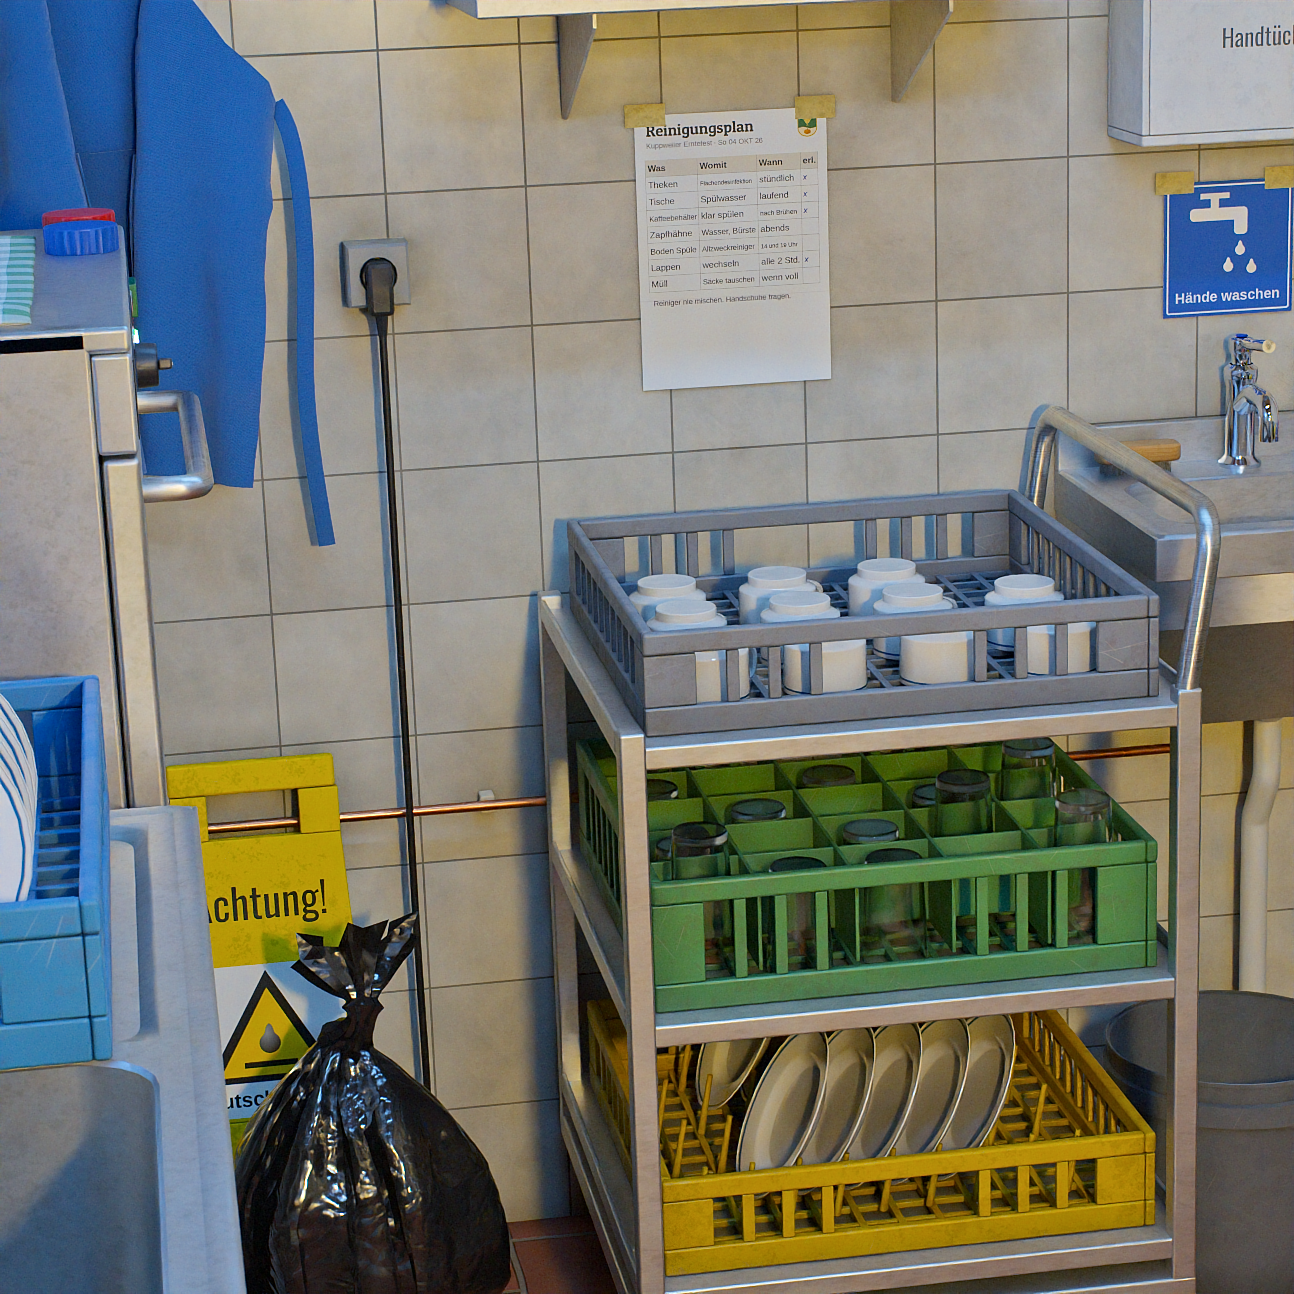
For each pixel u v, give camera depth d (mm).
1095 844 3053
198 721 3469
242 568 3434
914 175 3448
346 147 3339
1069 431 3360
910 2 3308
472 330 3410
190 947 2016
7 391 2294
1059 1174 3133
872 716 2976
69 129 3214
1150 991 3061
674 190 3405
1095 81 3455
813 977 3034
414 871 3488
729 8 3369
